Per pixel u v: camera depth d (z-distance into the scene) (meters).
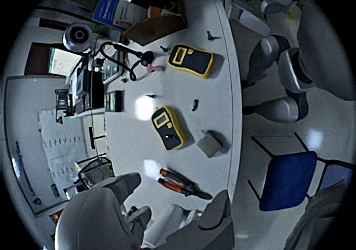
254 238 0.865
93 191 0.053
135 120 0.391
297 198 0.353
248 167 0.914
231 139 0.256
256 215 0.874
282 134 0.735
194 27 0.253
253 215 0.892
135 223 0.093
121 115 0.426
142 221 0.108
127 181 0.119
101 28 0.225
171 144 0.301
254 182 0.890
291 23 0.446
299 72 0.152
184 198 0.341
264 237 0.789
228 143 0.261
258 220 0.858
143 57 0.306
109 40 0.360
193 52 0.241
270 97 0.758
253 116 0.855
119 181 0.097
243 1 0.071
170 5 0.246
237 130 0.247
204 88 0.271
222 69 0.244
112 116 0.460
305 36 0.071
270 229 0.760
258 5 0.573
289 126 0.693
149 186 0.409
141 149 0.396
